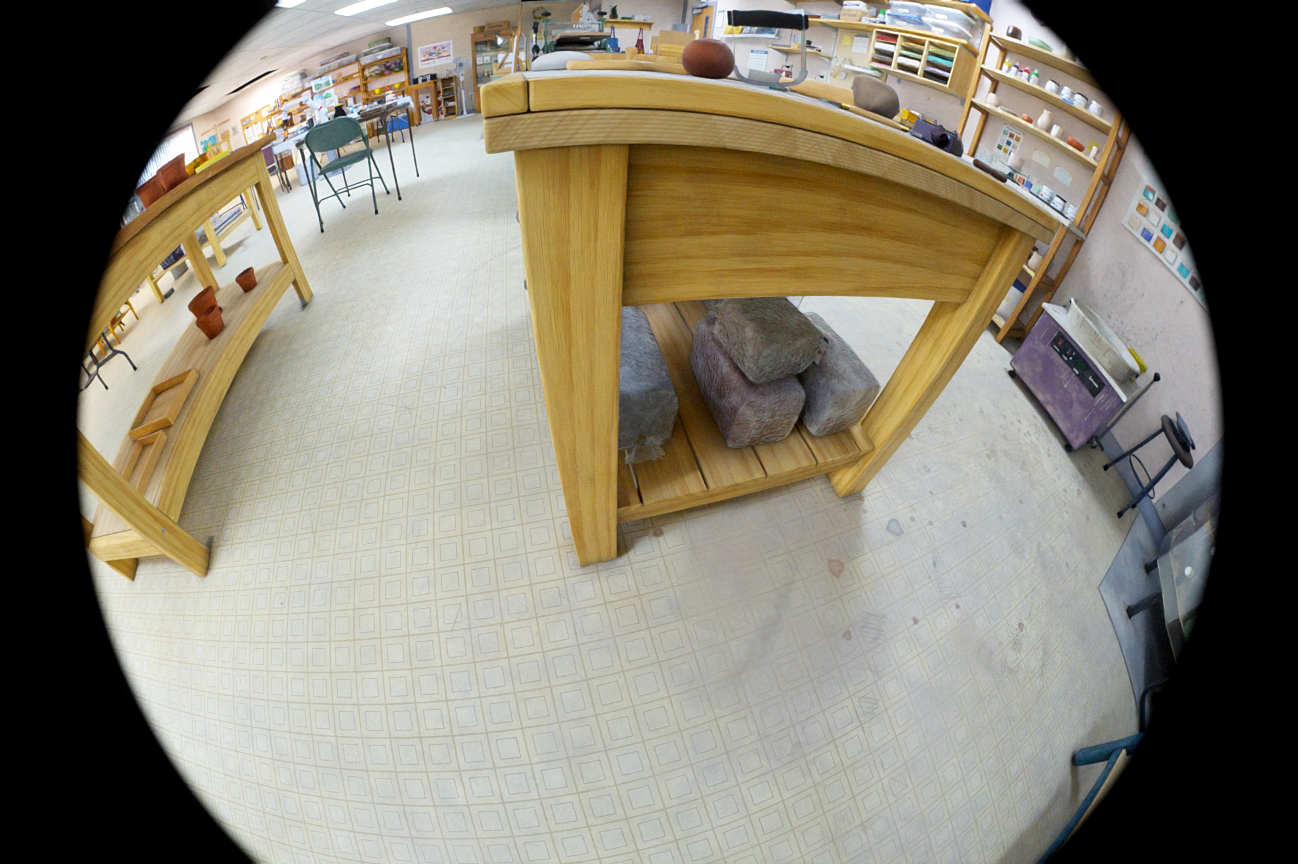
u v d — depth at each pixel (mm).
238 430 935
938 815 470
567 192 255
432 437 997
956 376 1387
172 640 471
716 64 290
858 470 889
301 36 1950
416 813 459
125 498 360
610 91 189
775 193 318
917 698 659
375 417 1022
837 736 622
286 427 967
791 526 922
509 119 186
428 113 5389
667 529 898
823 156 253
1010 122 1208
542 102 184
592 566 830
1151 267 734
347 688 585
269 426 962
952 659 708
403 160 3192
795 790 556
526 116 188
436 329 1280
